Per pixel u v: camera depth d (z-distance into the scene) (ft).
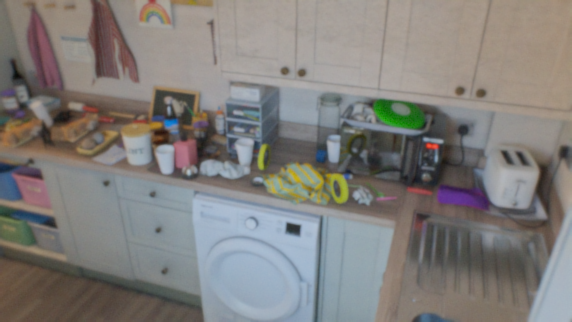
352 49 6.214
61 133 8.141
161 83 8.805
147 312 8.638
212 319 8.093
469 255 5.575
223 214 6.911
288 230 6.634
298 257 6.784
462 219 6.175
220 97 8.526
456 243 5.775
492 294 5.028
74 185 7.991
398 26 5.879
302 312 7.285
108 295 9.010
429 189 6.862
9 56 9.399
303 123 8.220
